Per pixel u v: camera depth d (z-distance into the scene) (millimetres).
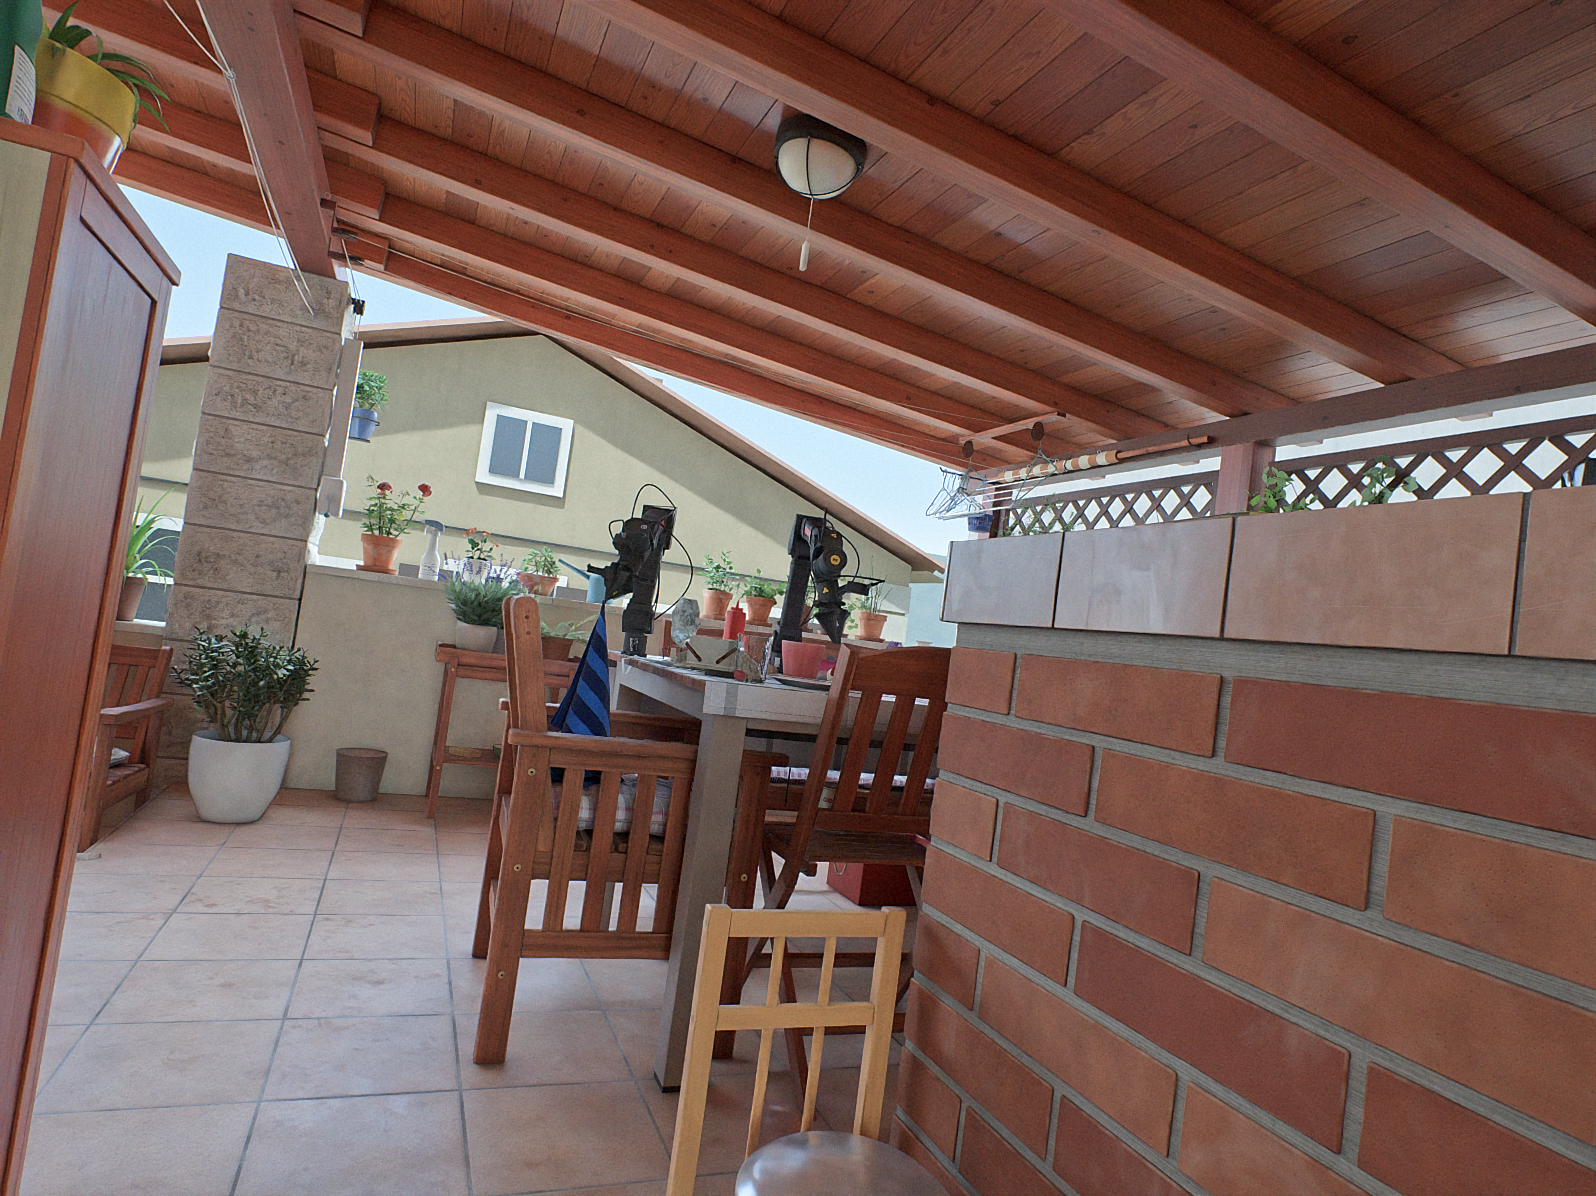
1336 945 591
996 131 2342
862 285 3428
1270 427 3403
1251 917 651
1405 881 557
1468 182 2082
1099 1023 771
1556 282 2273
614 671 2651
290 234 3435
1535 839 501
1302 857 621
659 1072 1774
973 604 1016
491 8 2304
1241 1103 640
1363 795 592
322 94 2774
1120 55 2002
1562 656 494
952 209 2770
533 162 3040
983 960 926
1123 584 806
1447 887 535
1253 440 3466
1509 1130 492
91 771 2991
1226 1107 647
